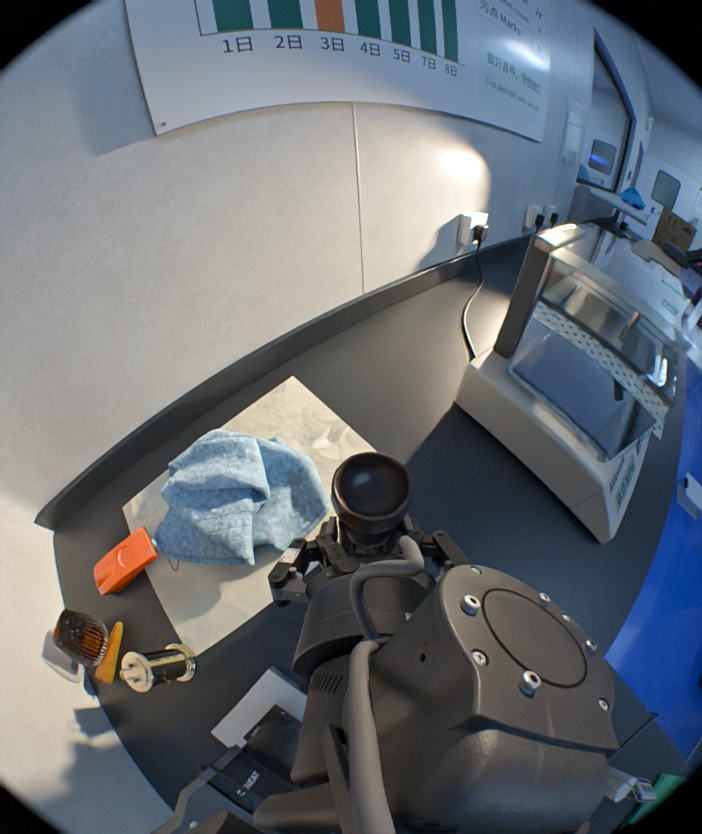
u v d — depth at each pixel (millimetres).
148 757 164
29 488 311
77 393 313
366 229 456
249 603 324
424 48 169
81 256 209
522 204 660
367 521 197
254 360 499
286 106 215
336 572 170
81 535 379
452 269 673
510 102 305
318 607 118
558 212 842
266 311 462
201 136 197
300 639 107
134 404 402
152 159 185
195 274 336
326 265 468
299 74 173
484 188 525
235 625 307
